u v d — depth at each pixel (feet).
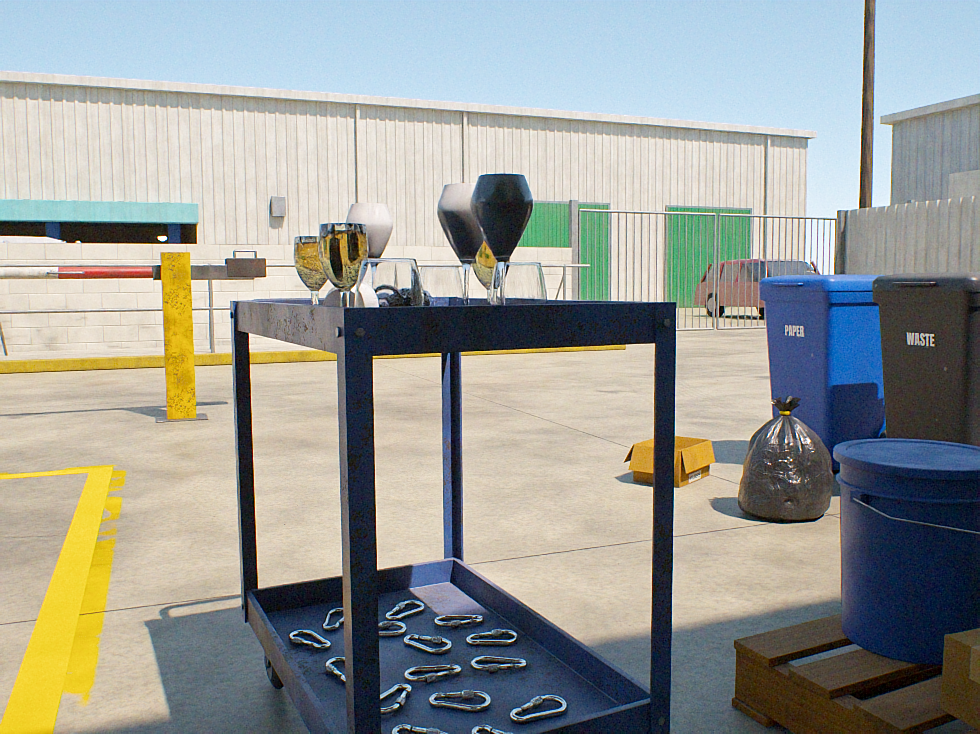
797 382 12.764
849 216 47.264
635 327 4.035
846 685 4.912
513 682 4.872
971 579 5.077
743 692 5.540
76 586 7.937
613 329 3.980
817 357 12.309
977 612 5.136
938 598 5.080
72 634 6.824
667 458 4.158
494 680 4.898
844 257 47.811
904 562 5.126
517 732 4.319
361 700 3.538
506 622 5.750
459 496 6.495
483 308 3.670
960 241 40.740
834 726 4.851
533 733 3.969
